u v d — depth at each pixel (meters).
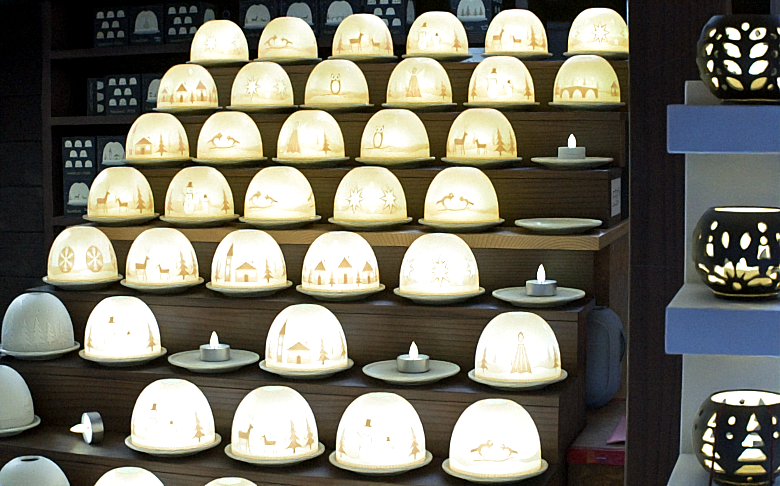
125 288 1.838
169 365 1.689
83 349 1.721
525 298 1.607
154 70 3.655
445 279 1.647
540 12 3.232
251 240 1.740
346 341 1.683
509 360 1.504
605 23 2.035
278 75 2.100
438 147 1.994
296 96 2.181
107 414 1.663
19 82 3.794
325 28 3.256
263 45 2.208
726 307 0.975
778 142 0.948
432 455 1.536
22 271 3.841
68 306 1.803
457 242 1.671
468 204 1.754
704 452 1.062
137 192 1.925
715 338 0.974
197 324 1.745
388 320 1.664
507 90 1.965
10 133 3.816
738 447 0.997
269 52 2.198
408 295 1.655
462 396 1.518
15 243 3.841
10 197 3.833
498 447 1.397
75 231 1.825
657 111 1.303
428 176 1.878
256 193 1.843
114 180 1.918
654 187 1.311
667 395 1.323
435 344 1.648
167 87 2.131
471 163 1.863
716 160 1.110
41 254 3.815
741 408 1.005
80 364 1.691
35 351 1.701
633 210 1.319
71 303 1.801
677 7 1.288
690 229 1.121
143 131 2.022
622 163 1.931
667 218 1.309
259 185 1.845
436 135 1.993
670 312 0.983
